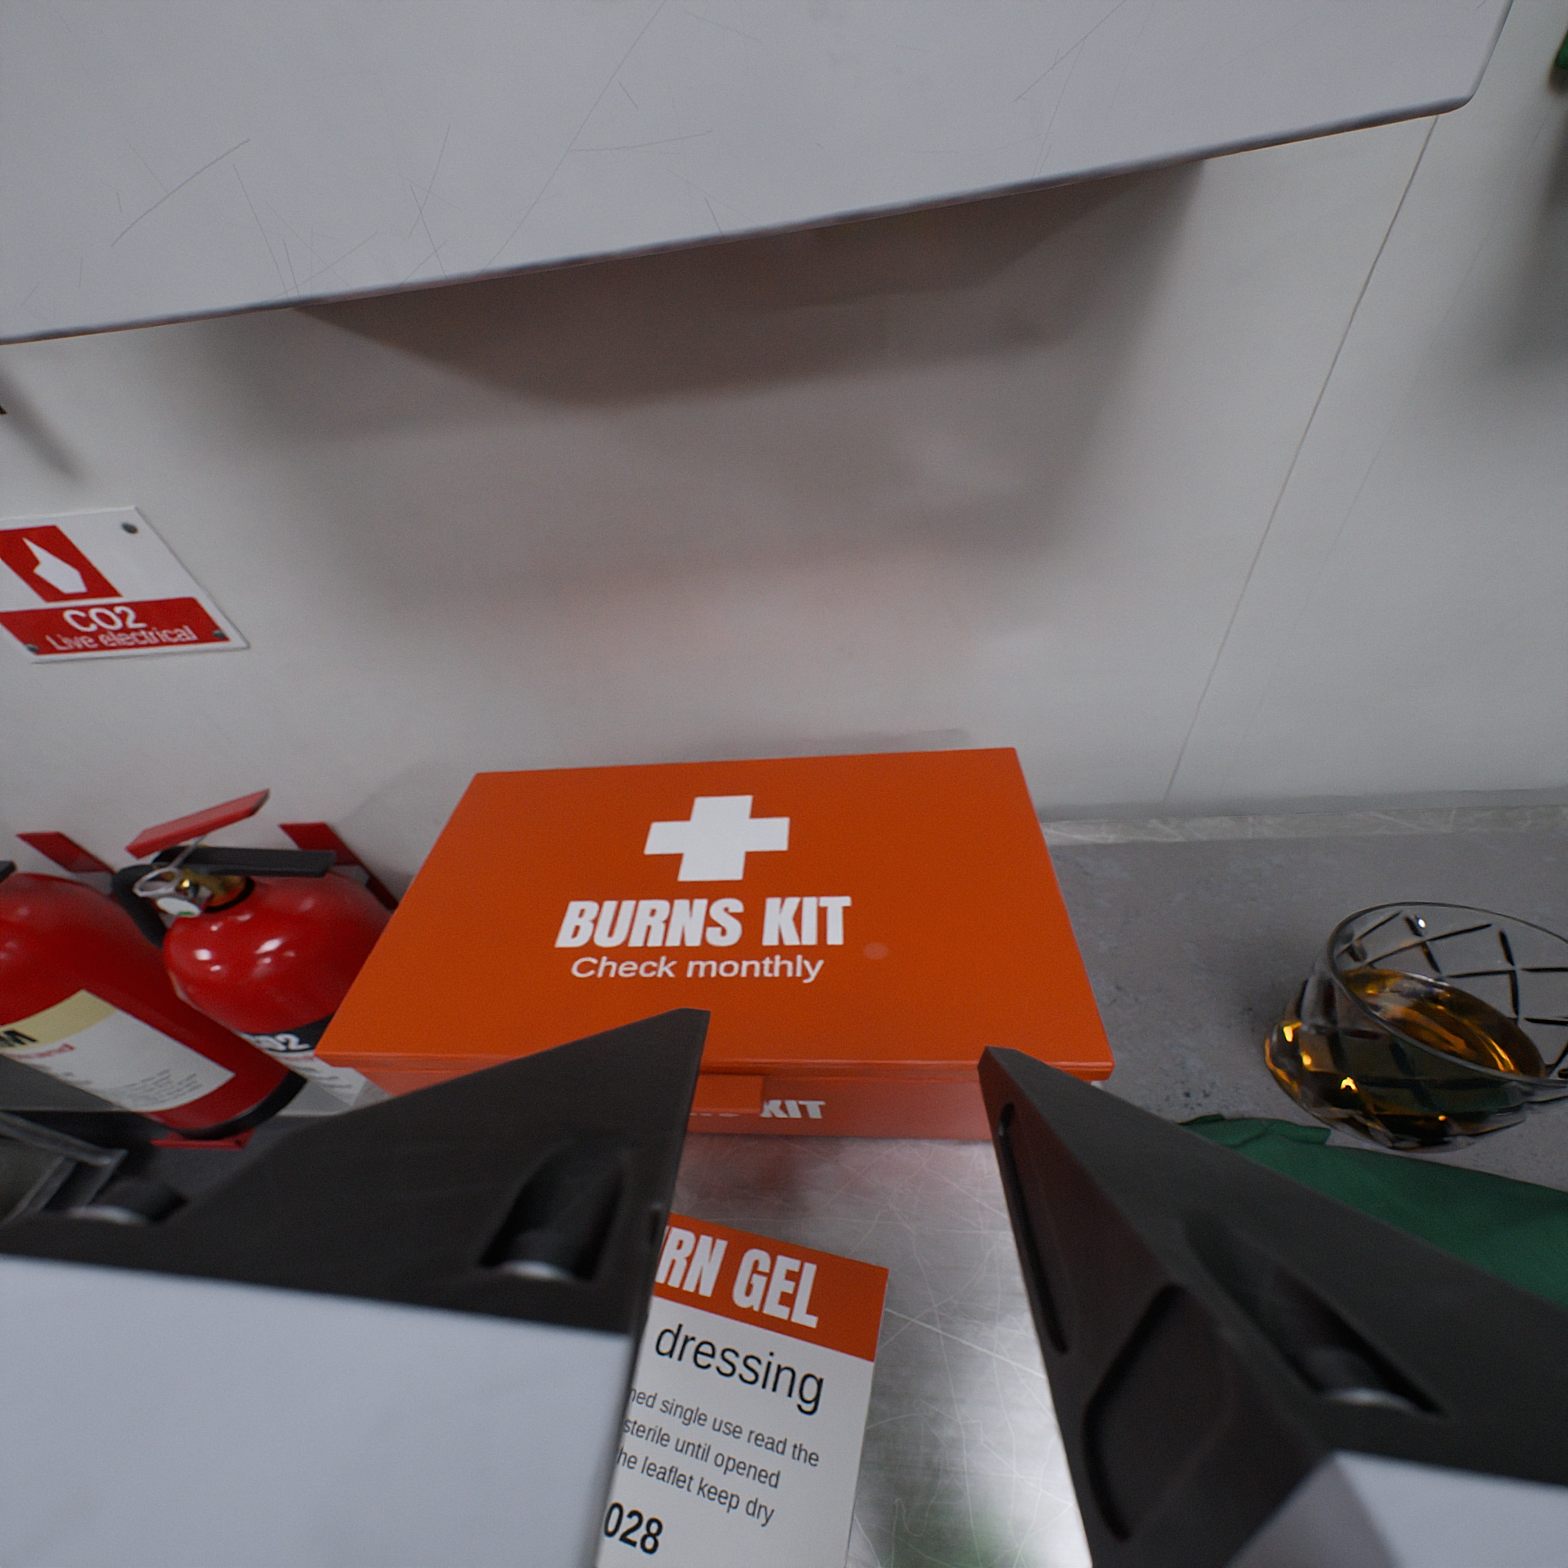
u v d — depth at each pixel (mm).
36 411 376
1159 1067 357
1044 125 169
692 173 179
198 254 199
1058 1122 85
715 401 349
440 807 593
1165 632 426
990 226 294
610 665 472
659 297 319
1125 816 545
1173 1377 58
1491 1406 50
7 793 620
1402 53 159
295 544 422
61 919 608
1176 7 156
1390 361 319
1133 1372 63
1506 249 291
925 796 394
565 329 330
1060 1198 78
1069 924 319
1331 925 405
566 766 546
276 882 566
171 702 525
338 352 344
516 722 516
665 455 369
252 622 466
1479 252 292
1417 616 408
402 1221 54
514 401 355
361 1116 68
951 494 374
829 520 389
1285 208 285
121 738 558
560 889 375
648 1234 62
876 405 345
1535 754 475
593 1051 90
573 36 164
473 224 190
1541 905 399
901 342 325
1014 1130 95
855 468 368
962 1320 291
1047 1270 80
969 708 478
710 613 437
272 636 473
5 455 395
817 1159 346
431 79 171
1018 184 177
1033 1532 247
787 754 521
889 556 402
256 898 542
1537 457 345
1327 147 273
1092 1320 69
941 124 170
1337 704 456
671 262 309
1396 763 488
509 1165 63
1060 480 365
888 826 380
